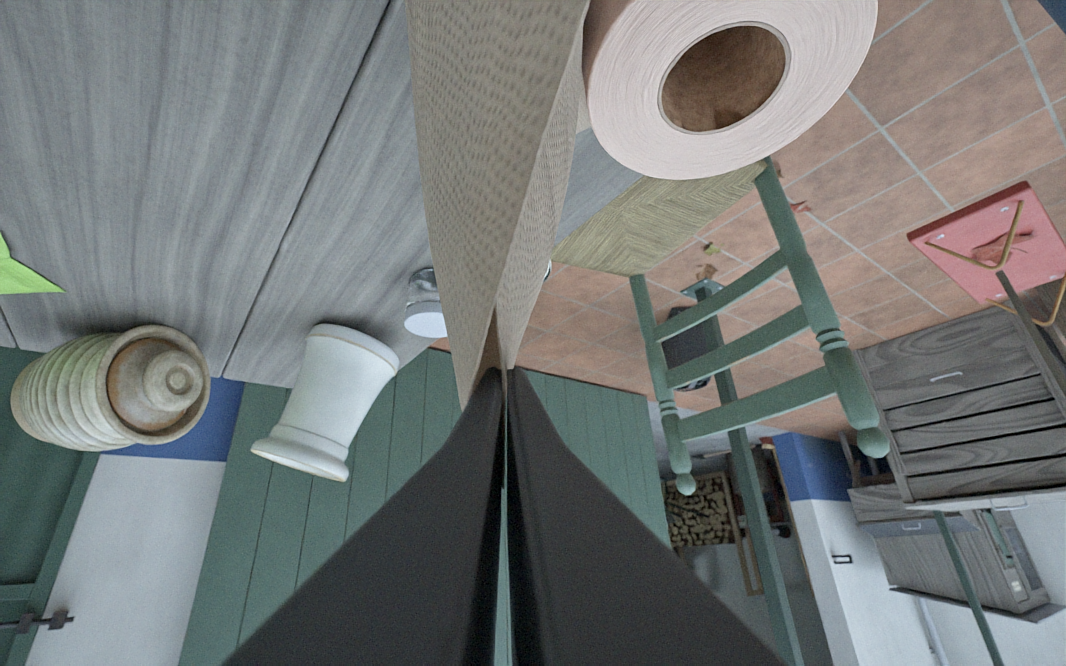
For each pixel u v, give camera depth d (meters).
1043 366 2.175
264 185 0.362
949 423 2.417
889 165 1.460
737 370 3.030
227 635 1.562
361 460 2.030
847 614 4.001
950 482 2.361
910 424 2.544
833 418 4.278
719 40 0.227
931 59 1.147
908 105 1.264
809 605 5.673
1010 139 1.390
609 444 2.954
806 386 0.734
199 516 1.720
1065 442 2.090
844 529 4.540
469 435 0.065
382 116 0.313
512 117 0.071
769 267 0.809
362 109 0.307
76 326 0.542
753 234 1.742
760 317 2.362
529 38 0.068
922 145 1.393
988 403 2.318
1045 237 0.980
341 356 0.529
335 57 0.275
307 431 0.497
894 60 1.144
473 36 0.080
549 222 0.116
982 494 2.323
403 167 0.353
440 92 0.092
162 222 0.393
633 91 0.189
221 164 0.342
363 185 0.367
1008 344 2.296
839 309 2.326
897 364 2.637
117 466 1.641
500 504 0.080
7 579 1.385
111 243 0.414
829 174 1.482
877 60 1.142
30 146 0.320
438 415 2.330
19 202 0.365
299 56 0.274
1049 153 1.448
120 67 0.274
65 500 1.527
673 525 6.969
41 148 0.322
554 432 0.067
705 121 0.212
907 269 2.019
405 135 0.327
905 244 1.850
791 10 0.164
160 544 1.629
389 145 0.334
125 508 1.612
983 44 1.119
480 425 0.068
